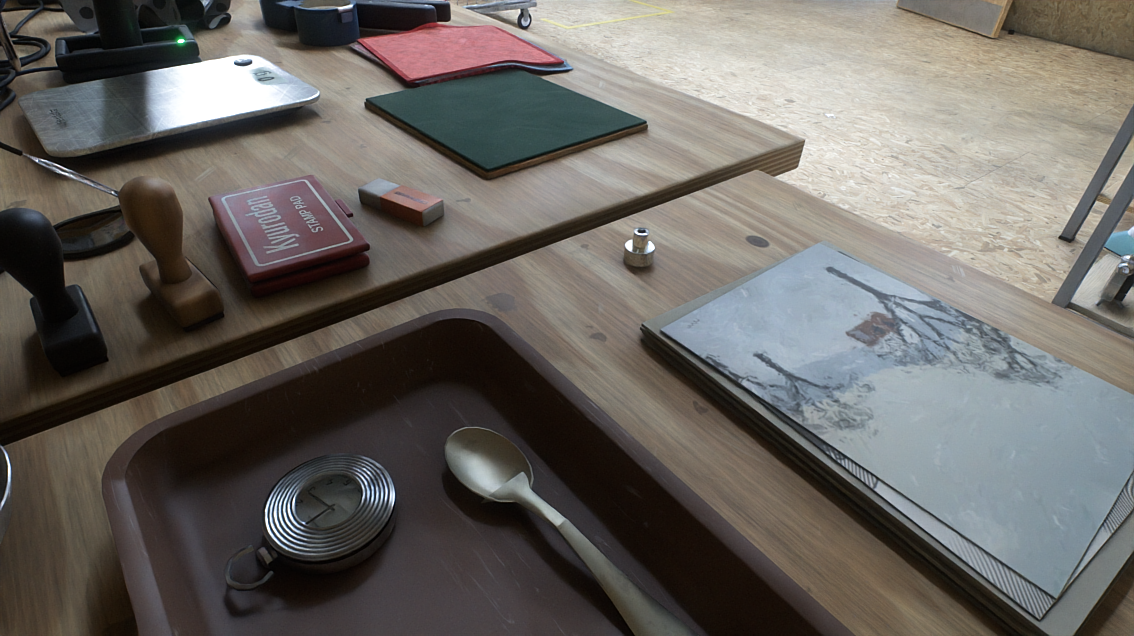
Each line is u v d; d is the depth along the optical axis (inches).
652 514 9.48
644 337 13.71
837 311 13.96
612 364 13.11
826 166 96.96
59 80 25.79
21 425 11.59
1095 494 10.20
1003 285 15.93
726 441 11.55
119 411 11.63
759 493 10.66
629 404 12.22
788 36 159.27
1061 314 15.03
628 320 14.29
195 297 13.23
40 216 11.53
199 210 17.60
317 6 31.76
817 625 7.68
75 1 31.24
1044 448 10.96
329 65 28.21
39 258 11.50
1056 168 99.87
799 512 10.39
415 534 9.67
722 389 12.26
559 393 10.75
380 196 17.57
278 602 8.74
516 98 24.59
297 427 11.02
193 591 8.62
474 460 10.71
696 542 8.90
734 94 122.10
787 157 23.04
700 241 17.13
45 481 10.35
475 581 9.10
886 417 11.45
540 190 19.19
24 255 11.32
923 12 184.39
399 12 31.64
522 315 14.31
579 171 20.33
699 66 135.86
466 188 19.14
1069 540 9.50
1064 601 8.80
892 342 13.16
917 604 9.18
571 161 20.91
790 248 17.00
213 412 10.15
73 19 31.40
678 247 16.84
